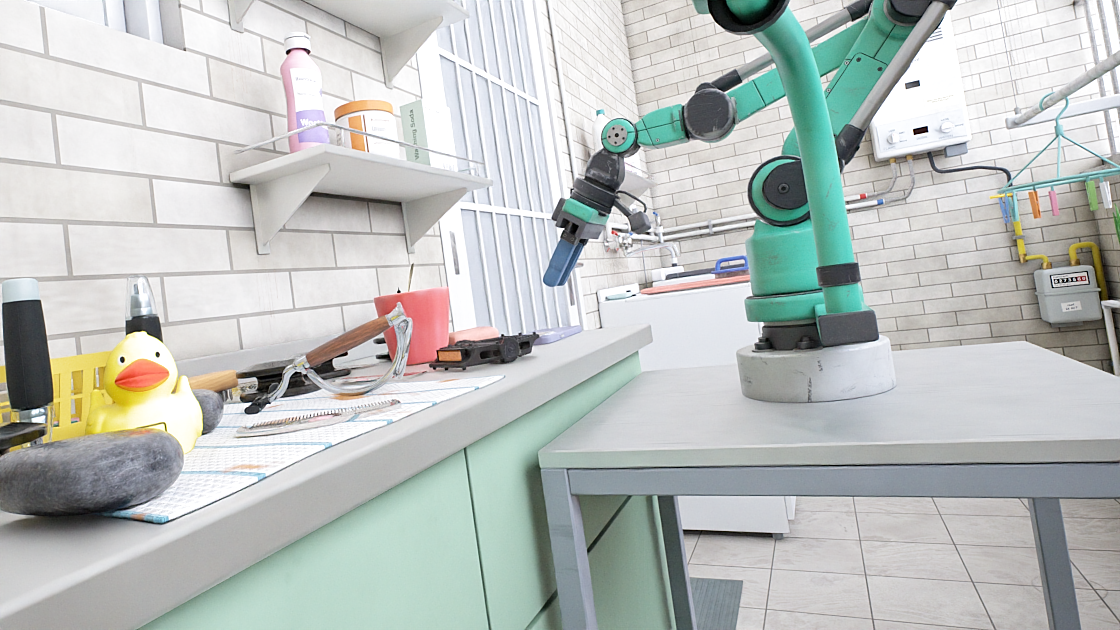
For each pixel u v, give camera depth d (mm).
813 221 518
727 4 377
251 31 1032
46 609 212
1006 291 2798
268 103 1044
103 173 778
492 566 514
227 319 910
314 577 346
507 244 1823
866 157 3034
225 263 922
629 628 779
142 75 845
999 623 1520
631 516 848
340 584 363
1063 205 2701
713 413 616
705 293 2223
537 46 2258
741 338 2171
